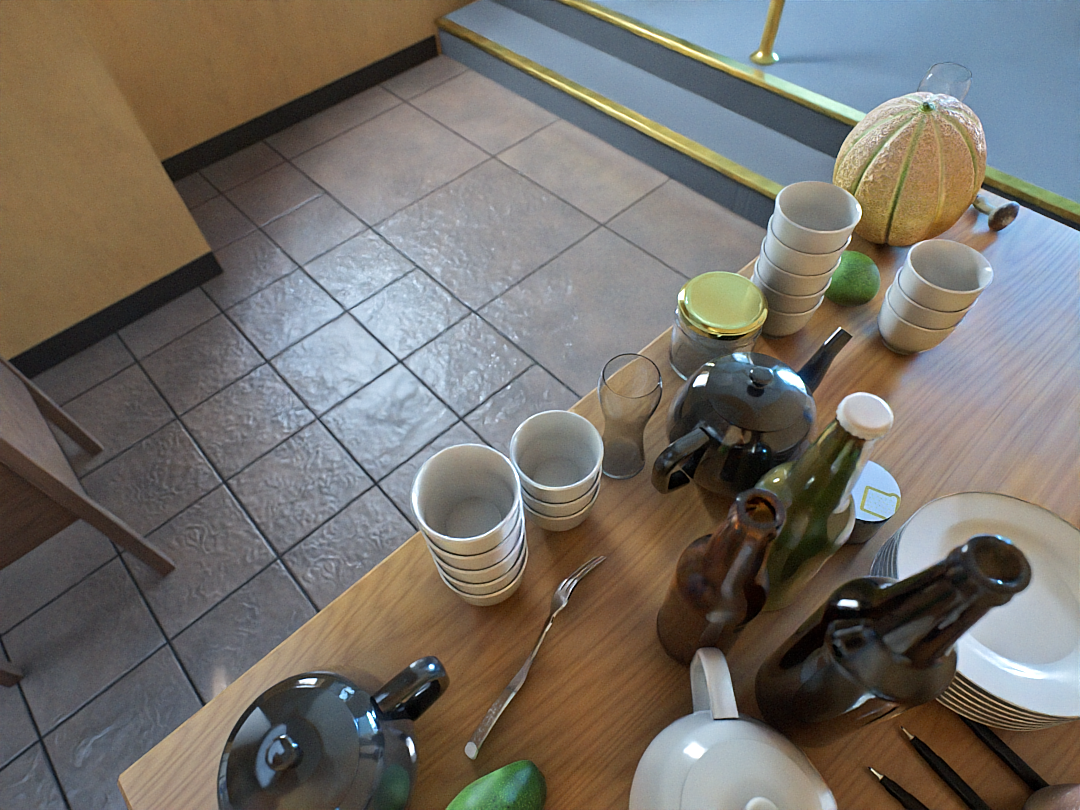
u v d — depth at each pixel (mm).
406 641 540
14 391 1462
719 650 440
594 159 2570
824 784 387
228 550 1677
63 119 1704
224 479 1803
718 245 2248
